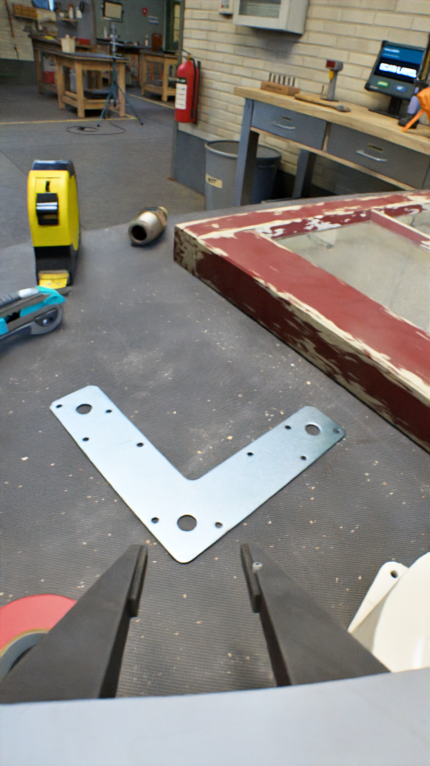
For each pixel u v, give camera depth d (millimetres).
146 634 188
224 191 2440
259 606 110
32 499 230
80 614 91
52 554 208
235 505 249
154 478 254
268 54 2344
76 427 273
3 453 249
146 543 224
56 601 178
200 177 3278
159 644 185
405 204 665
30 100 6273
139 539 225
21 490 233
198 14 2642
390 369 309
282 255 426
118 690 167
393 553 242
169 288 429
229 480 262
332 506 262
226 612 203
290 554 233
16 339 333
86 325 362
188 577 213
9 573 196
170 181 3522
